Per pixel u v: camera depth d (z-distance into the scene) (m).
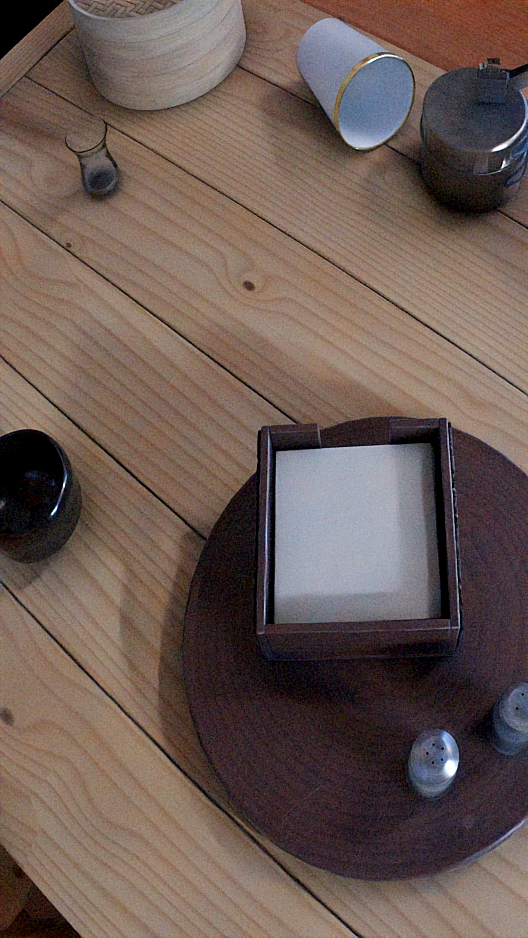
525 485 0.874
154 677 0.887
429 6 2.360
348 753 0.792
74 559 0.954
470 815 0.752
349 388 0.993
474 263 1.040
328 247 1.079
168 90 1.201
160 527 0.955
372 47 1.059
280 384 1.008
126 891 0.801
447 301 1.023
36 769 0.862
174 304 1.076
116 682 0.890
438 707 0.797
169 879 0.801
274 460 0.885
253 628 0.777
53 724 0.880
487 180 1.021
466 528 0.865
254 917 0.776
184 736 0.857
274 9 1.290
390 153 1.131
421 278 1.041
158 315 1.073
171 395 1.022
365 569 0.803
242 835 0.810
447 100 1.022
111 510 0.972
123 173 1.183
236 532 0.899
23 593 0.945
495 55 2.243
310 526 0.828
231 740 0.812
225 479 0.968
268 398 1.003
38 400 1.047
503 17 2.306
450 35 2.297
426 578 0.791
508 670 0.801
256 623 0.775
